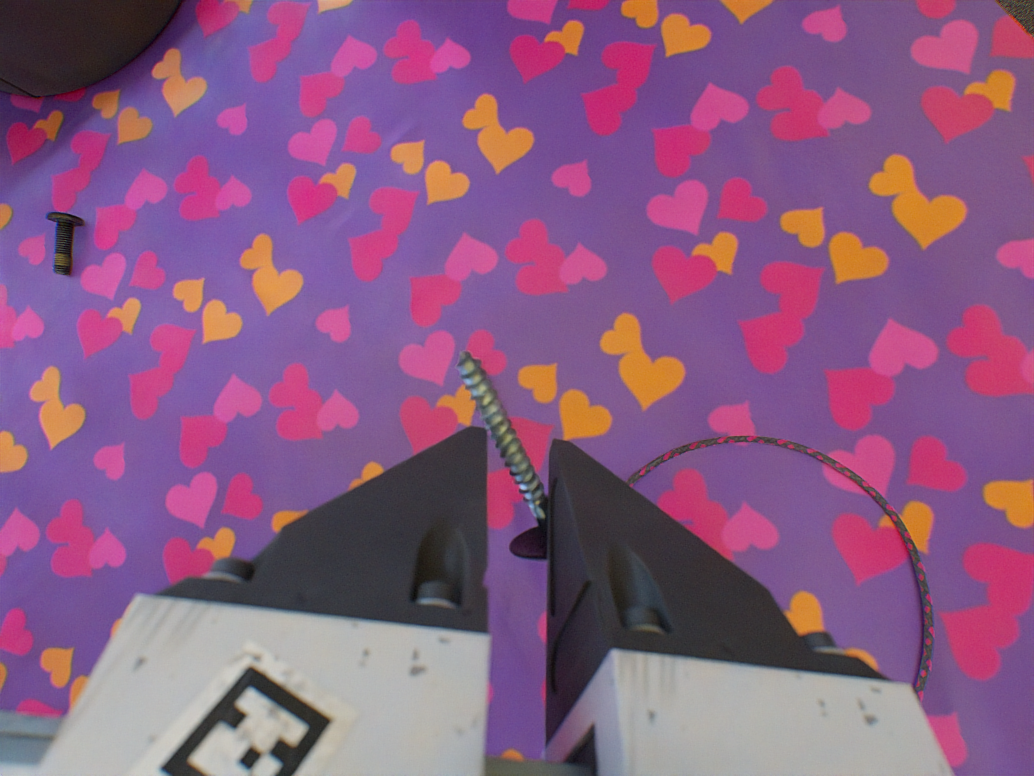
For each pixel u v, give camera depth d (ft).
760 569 0.940
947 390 0.936
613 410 1.022
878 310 0.974
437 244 1.132
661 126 1.094
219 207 1.233
